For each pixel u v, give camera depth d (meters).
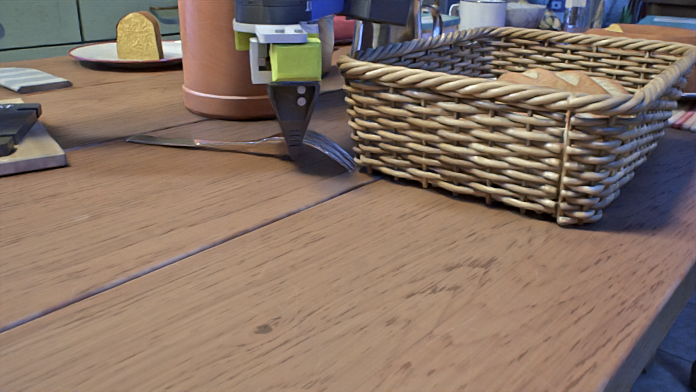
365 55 0.440
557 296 0.289
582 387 0.228
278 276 0.300
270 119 0.577
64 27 1.705
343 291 0.288
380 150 0.419
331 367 0.236
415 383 0.228
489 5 1.008
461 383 0.229
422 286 0.295
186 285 0.290
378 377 0.231
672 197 0.413
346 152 0.488
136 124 0.549
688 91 0.678
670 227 0.367
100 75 0.751
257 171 0.441
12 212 0.364
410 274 0.305
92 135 0.514
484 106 0.353
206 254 0.320
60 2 1.679
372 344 0.250
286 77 0.357
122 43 0.829
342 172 0.443
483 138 0.364
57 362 0.234
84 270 0.301
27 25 1.630
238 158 0.467
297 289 0.289
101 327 0.257
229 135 0.524
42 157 0.428
